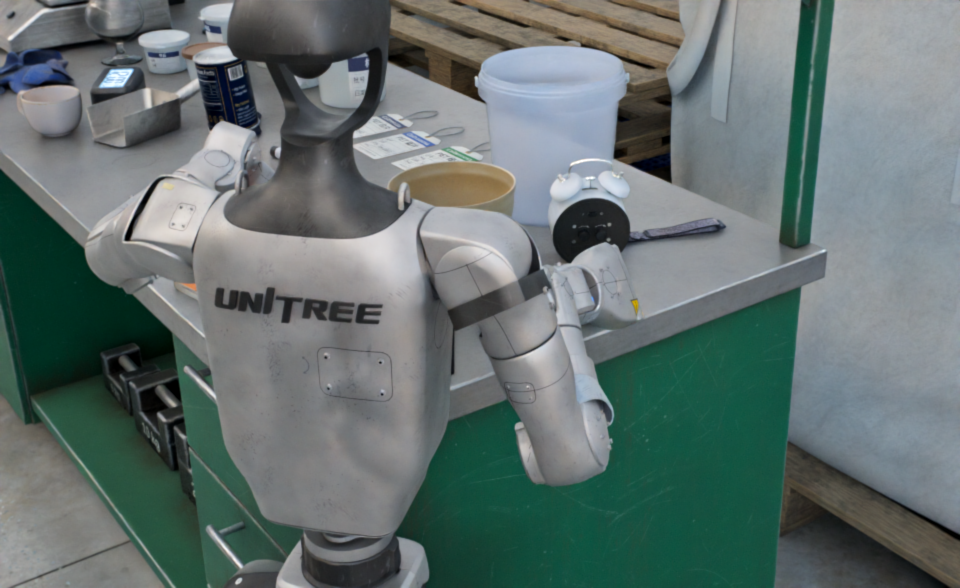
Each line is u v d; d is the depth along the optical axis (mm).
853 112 2203
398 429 1076
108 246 1188
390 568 1210
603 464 1117
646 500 1642
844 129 2228
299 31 945
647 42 3088
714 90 2482
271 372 1076
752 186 2462
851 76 2187
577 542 1591
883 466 2391
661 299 1528
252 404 1099
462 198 1668
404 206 1049
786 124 2346
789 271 1616
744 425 1708
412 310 1030
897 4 2079
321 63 957
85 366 2751
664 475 1646
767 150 2395
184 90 2166
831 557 2470
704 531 1738
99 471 2440
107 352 2681
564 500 1549
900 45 2093
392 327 1031
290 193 1026
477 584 1511
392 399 1062
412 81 2351
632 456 1595
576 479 1108
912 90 2114
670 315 1514
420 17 3887
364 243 1013
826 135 2260
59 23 2542
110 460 2473
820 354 2404
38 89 2126
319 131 1043
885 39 2114
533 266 1086
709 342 1605
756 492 1777
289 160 1030
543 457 1097
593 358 1463
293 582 1207
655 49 3032
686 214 1760
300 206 1023
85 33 2578
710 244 1669
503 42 3159
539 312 1047
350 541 1188
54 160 2005
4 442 2904
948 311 2151
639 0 3469
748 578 1839
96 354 2756
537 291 1045
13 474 2789
